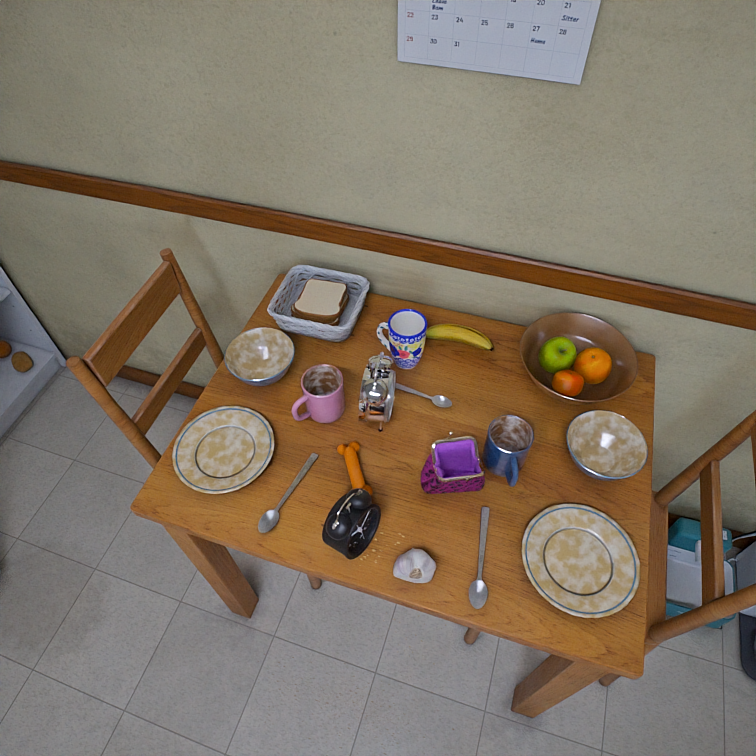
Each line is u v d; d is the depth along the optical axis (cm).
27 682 150.0
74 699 147.5
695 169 90.6
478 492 103.4
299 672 151.4
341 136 107.1
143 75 110.3
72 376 217.2
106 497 184.8
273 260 139.9
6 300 193.9
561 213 104.8
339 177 114.6
